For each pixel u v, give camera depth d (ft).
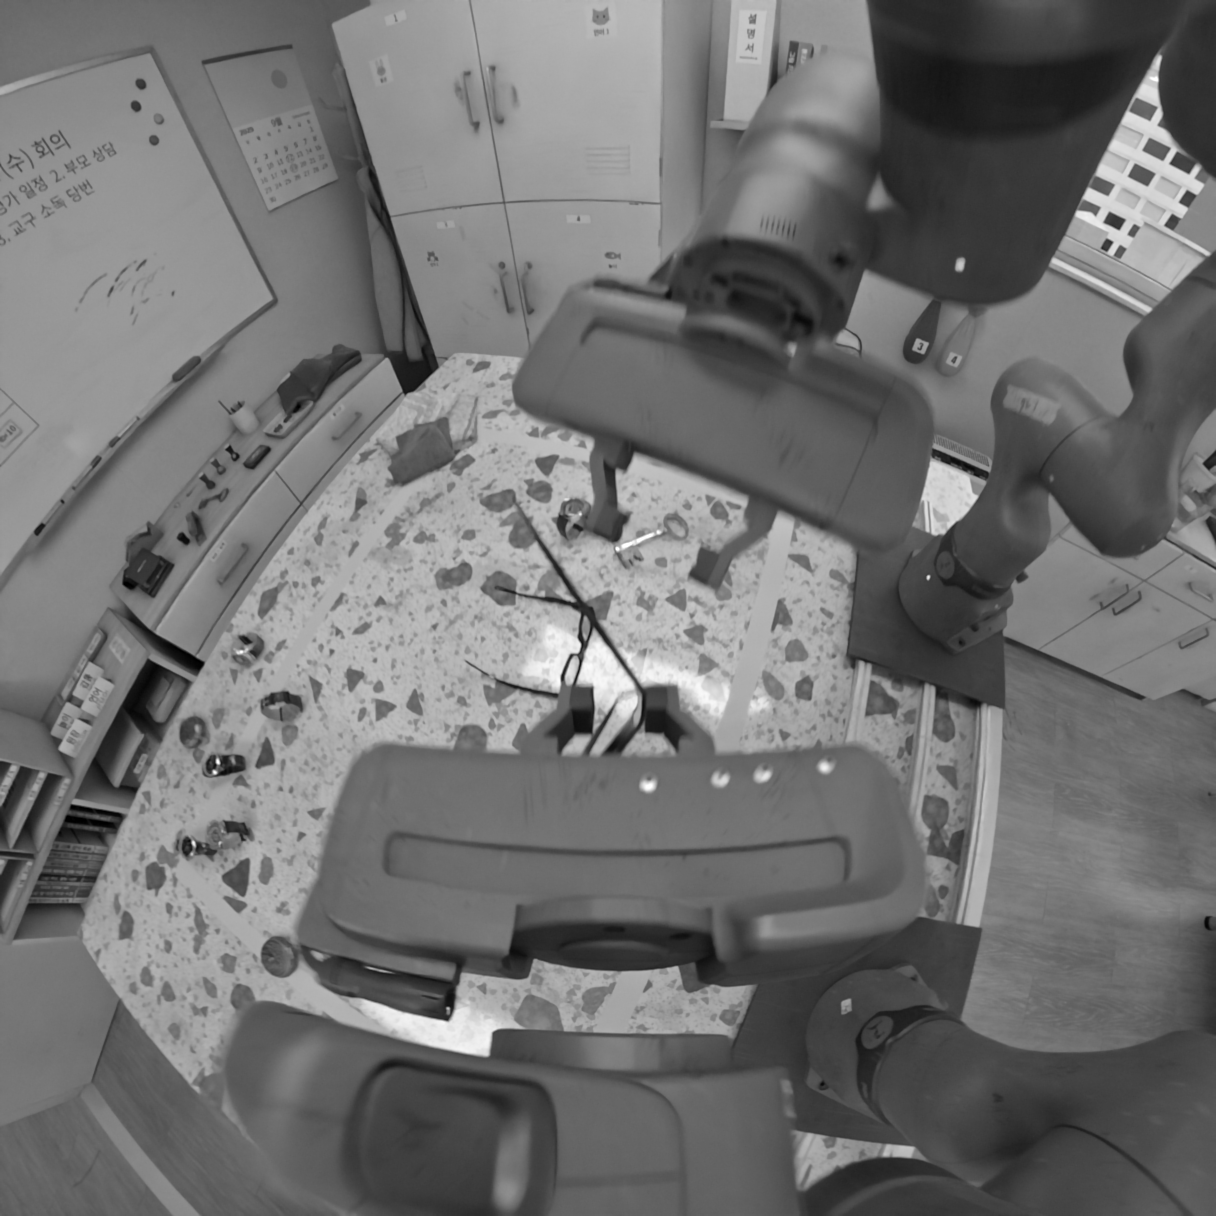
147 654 2.880
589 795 0.447
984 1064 0.537
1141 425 0.715
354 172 3.804
